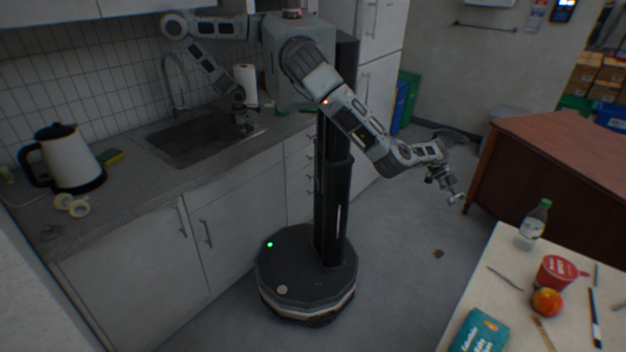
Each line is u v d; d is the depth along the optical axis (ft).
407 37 10.924
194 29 3.776
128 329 4.304
